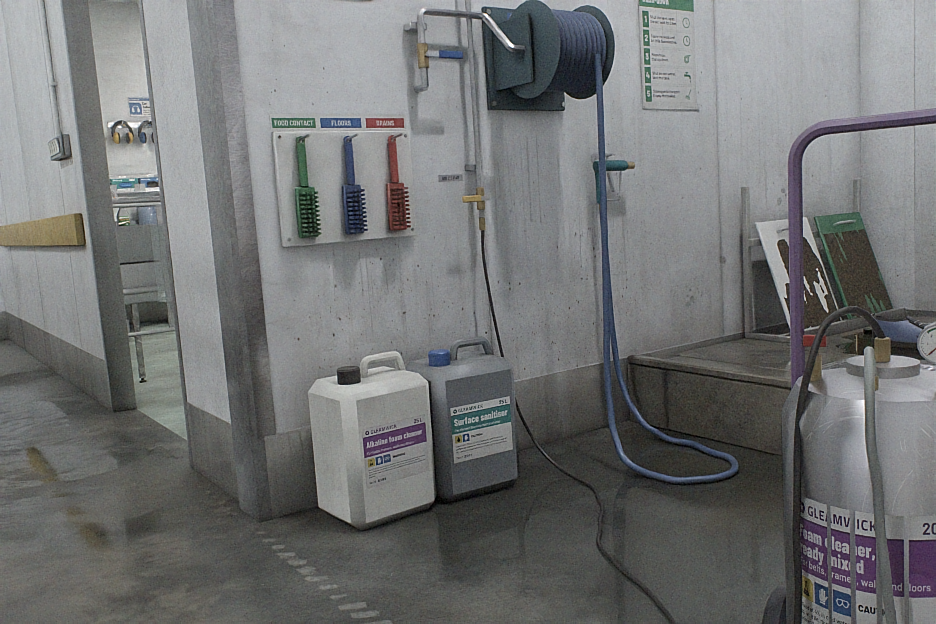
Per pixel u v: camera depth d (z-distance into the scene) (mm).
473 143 2704
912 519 1049
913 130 3733
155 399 4178
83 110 3786
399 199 2516
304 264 2401
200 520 2422
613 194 3067
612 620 1689
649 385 3059
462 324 2724
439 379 2366
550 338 2940
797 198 1331
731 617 1669
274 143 2308
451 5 2624
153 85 2756
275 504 2394
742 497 2311
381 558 2068
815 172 3755
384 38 2500
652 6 3111
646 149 3148
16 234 5598
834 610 1115
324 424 2283
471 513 2329
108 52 7353
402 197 2495
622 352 3144
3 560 2226
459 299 2711
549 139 2881
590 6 2661
